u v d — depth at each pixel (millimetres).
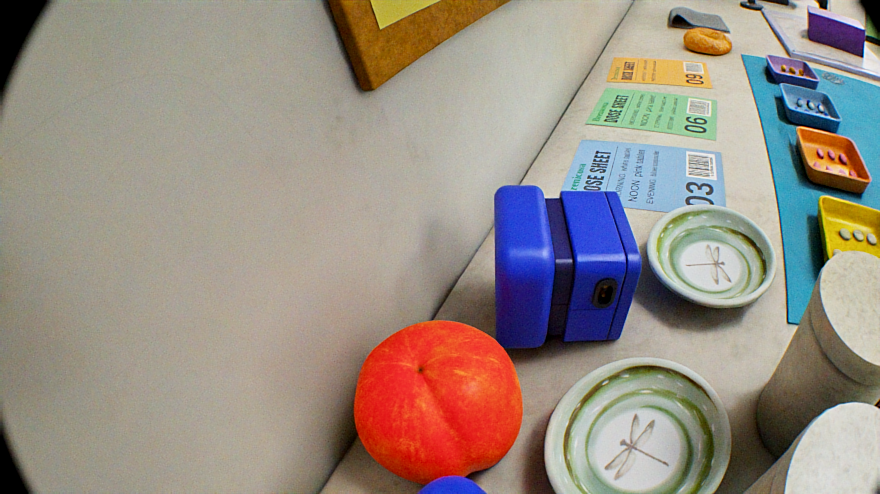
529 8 371
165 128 130
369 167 232
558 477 183
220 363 168
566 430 206
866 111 341
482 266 332
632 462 188
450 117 290
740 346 220
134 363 131
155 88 121
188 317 152
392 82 234
